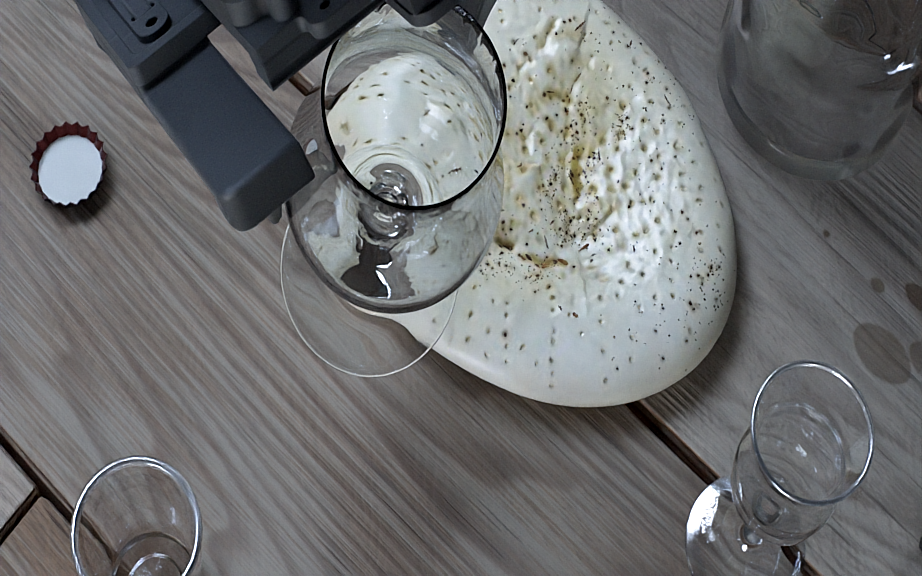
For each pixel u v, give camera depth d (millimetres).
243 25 357
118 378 626
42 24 679
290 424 624
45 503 607
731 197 668
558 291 630
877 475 629
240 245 649
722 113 682
